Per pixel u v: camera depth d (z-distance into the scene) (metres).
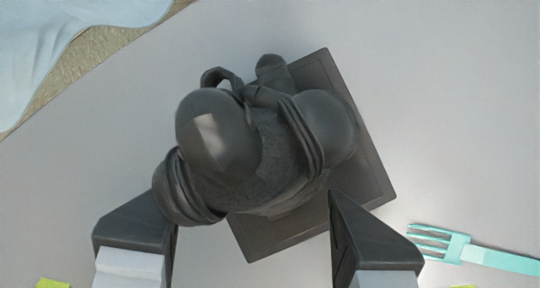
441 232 0.273
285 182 0.133
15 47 0.256
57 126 0.314
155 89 0.303
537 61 0.267
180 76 0.300
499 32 0.271
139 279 0.131
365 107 0.284
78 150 0.311
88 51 1.186
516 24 0.269
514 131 0.270
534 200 0.267
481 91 0.273
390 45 0.282
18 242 0.320
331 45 0.287
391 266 0.144
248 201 0.132
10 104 0.293
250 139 0.118
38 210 0.317
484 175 0.273
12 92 0.287
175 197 0.134
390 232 0.163
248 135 0.117
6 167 0.322
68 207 0.312
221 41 0.297
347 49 0.286
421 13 0.279
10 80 0.275
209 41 0.298
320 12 0.288
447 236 0.276
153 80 0.303
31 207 0.318
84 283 0.311
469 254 0.269
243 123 0.115
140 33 1.164
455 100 0.276
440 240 0.273
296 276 0.290
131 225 0.143
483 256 0.265
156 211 0.156
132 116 0.305
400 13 0.281
